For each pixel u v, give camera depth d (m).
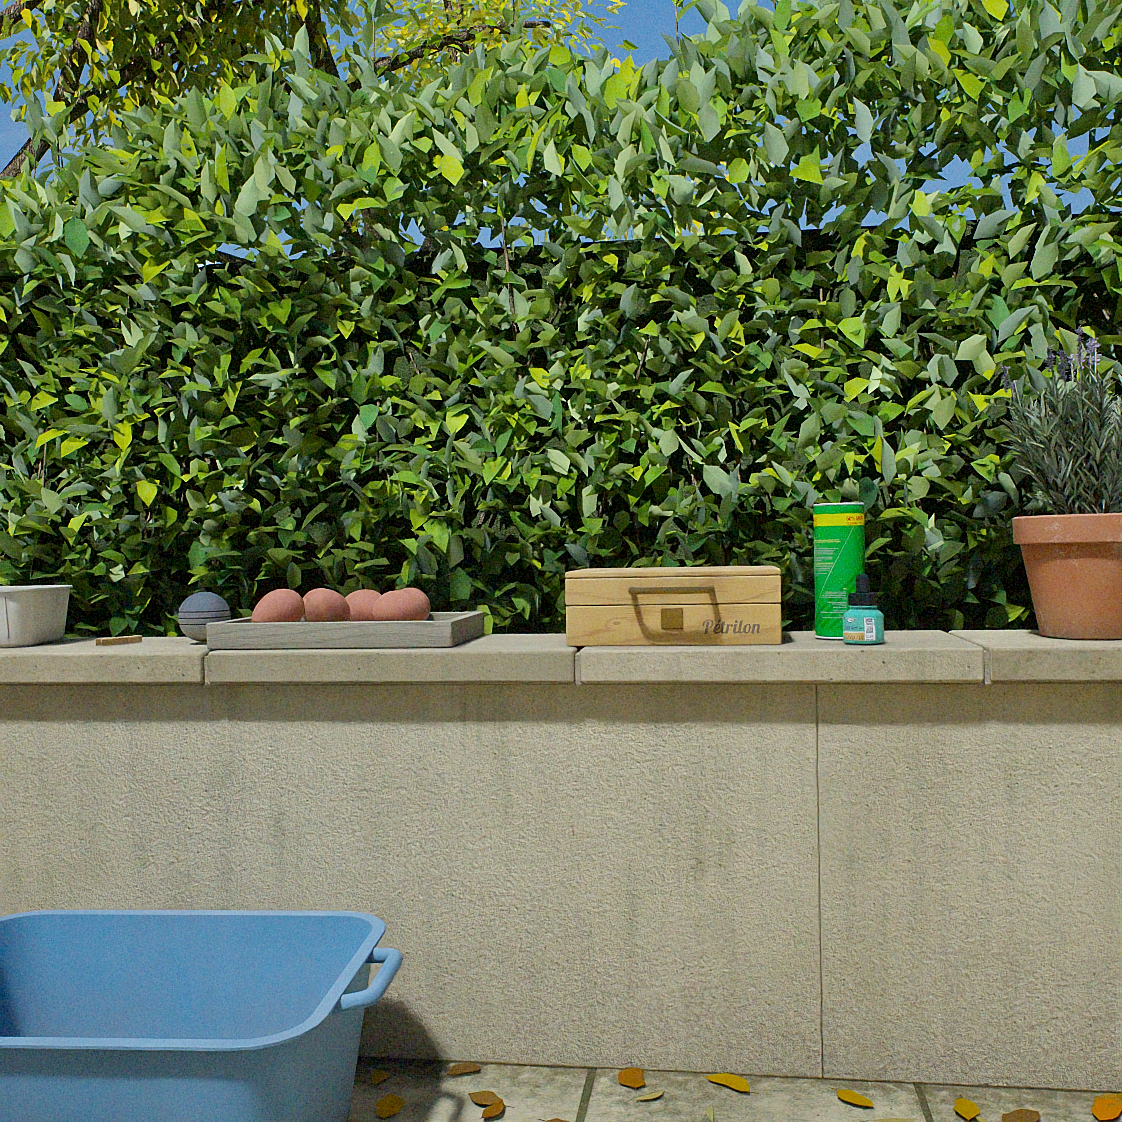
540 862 1.438
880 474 1.914
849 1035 1.387
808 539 1.787
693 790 1.409
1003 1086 1.361
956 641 1.400
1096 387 1.416
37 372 2.054
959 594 1.792
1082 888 1.346
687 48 1.883
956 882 1.366
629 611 1.421
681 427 1.961
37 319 1.960
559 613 1.900
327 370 1.935
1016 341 1.789
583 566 1.887
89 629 2.124
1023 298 1.877
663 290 1.758
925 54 1.776
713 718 1.404
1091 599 1.369
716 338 1.836
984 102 2.116
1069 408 1.404
